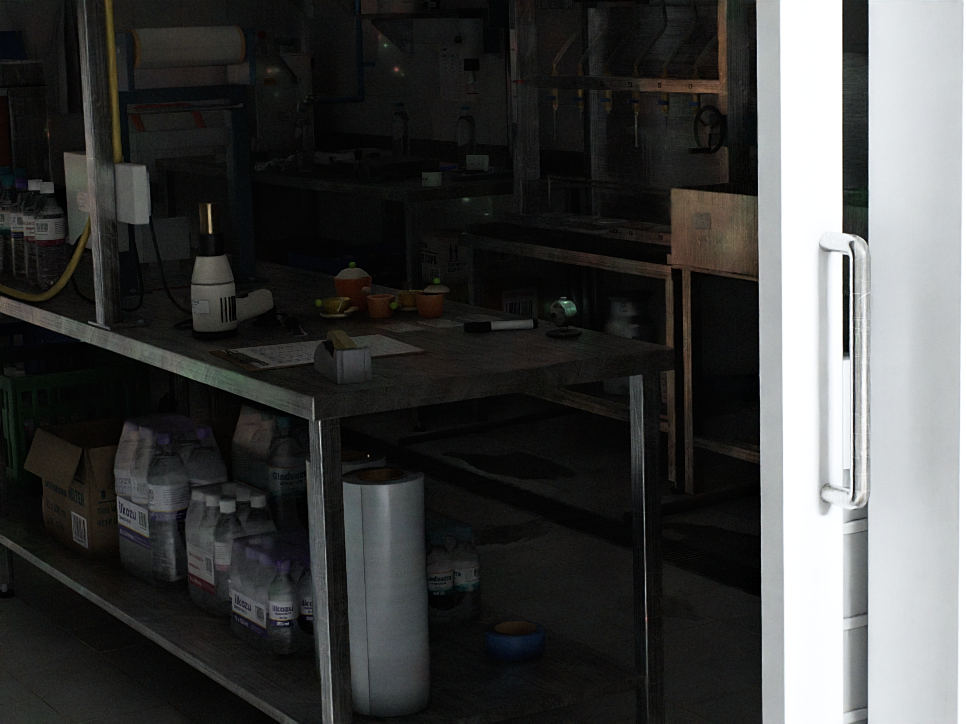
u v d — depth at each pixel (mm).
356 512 3410
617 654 4464
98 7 3871
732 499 5699
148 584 4313
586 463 6310
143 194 3869
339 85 8557
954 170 1912
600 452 6458
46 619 4855
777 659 2067
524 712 3512
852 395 1993
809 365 2024
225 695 4277
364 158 7539
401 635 3438
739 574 5059
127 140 4376
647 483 3571
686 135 6482
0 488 4999
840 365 2044
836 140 2005
